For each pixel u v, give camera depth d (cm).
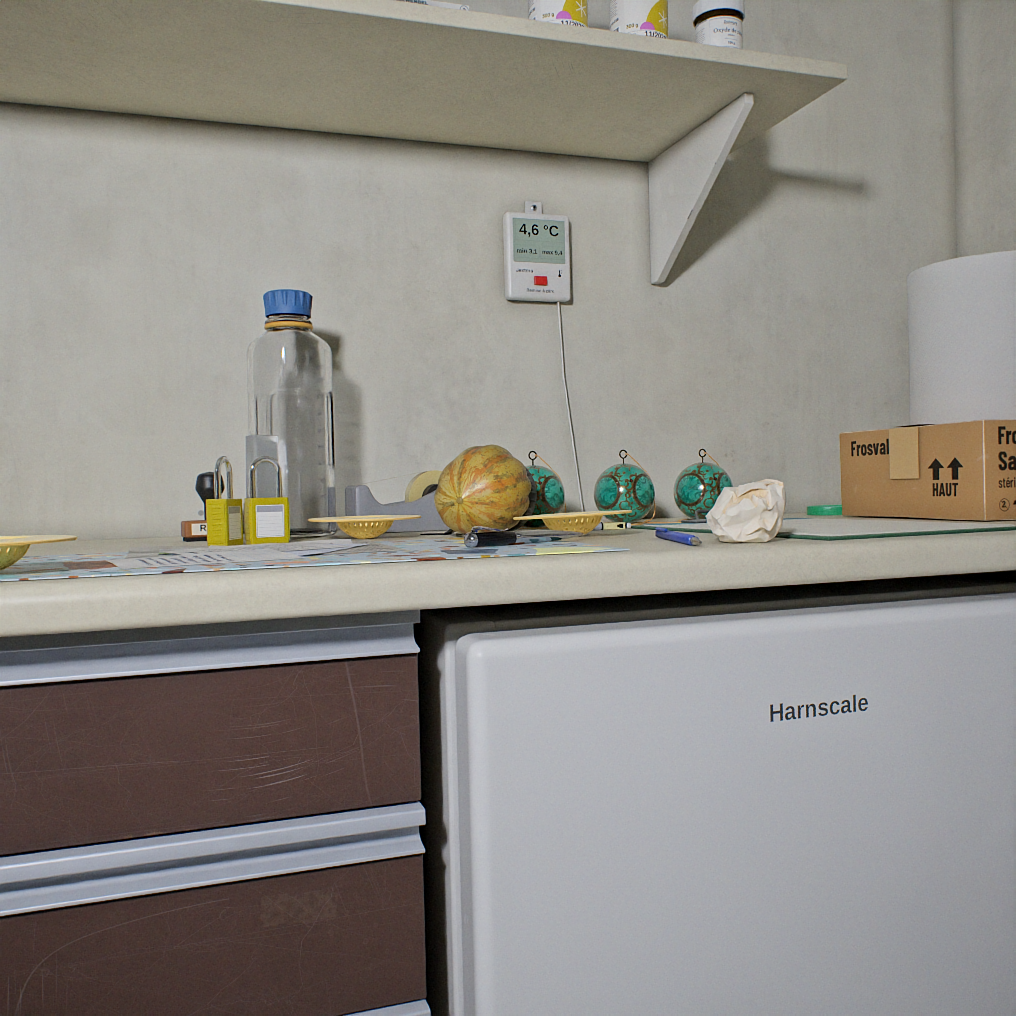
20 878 57.5
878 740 73.9
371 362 121.6
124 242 112.3
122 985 60.3
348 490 110.8
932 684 75.5
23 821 58.5
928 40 149.3
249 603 58.8
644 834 67.5
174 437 114.1
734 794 69.8
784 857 71.2
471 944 65.1
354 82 104.9
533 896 64.9
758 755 70.5
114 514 112.1
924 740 75.3
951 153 150.9
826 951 72.5
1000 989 77.9
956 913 76.4
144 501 113.1
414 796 66.3
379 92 107.7
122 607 56.5
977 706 77.0
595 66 102.4
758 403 139.9
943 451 106.0
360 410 121.2
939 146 150.1
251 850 64.0
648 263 134.0
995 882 77.6
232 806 62.4
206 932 61.9
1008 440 101.3
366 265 121.4
